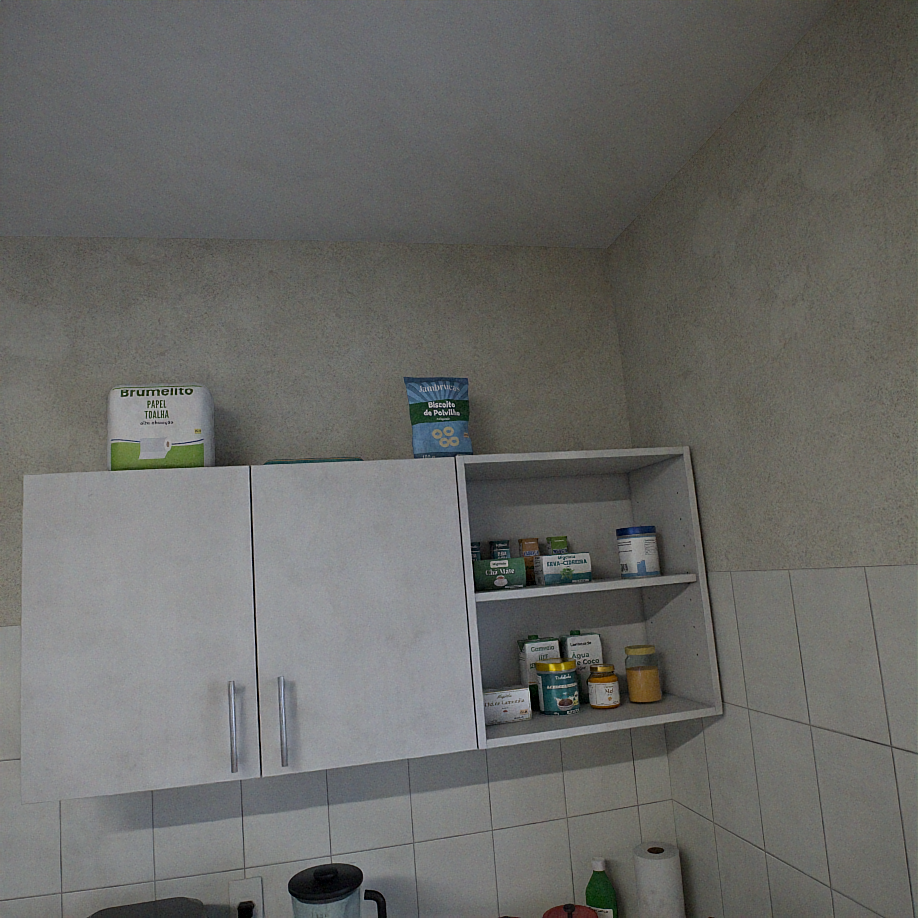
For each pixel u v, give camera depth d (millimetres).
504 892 1729
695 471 1706
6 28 1110
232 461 1779
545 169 1672
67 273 1774
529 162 1637
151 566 1387
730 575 1580
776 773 1439
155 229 1798
